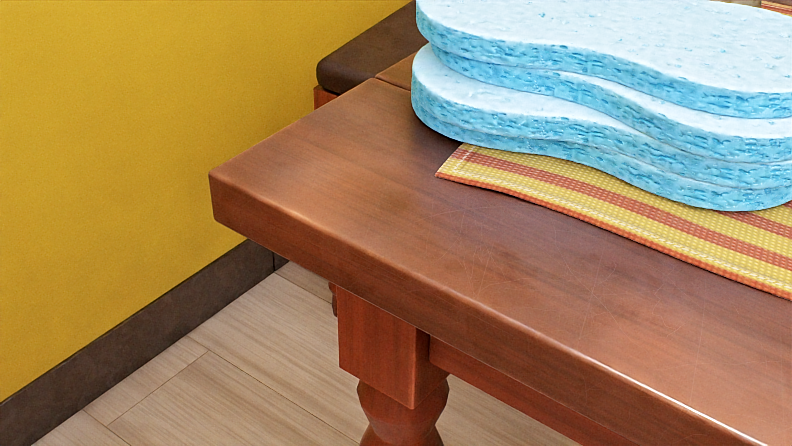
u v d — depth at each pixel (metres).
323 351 1.454
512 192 0.460
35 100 1.095
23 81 1.072
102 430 1.319
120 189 1.256
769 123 0.427
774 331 0.385
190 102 1.301
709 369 0.367
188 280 1.432
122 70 1.183
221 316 1.515
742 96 0.421
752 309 0.396
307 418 1.343
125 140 1.231
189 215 1.386
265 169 0.478
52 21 1.073
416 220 0.445
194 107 1.310
